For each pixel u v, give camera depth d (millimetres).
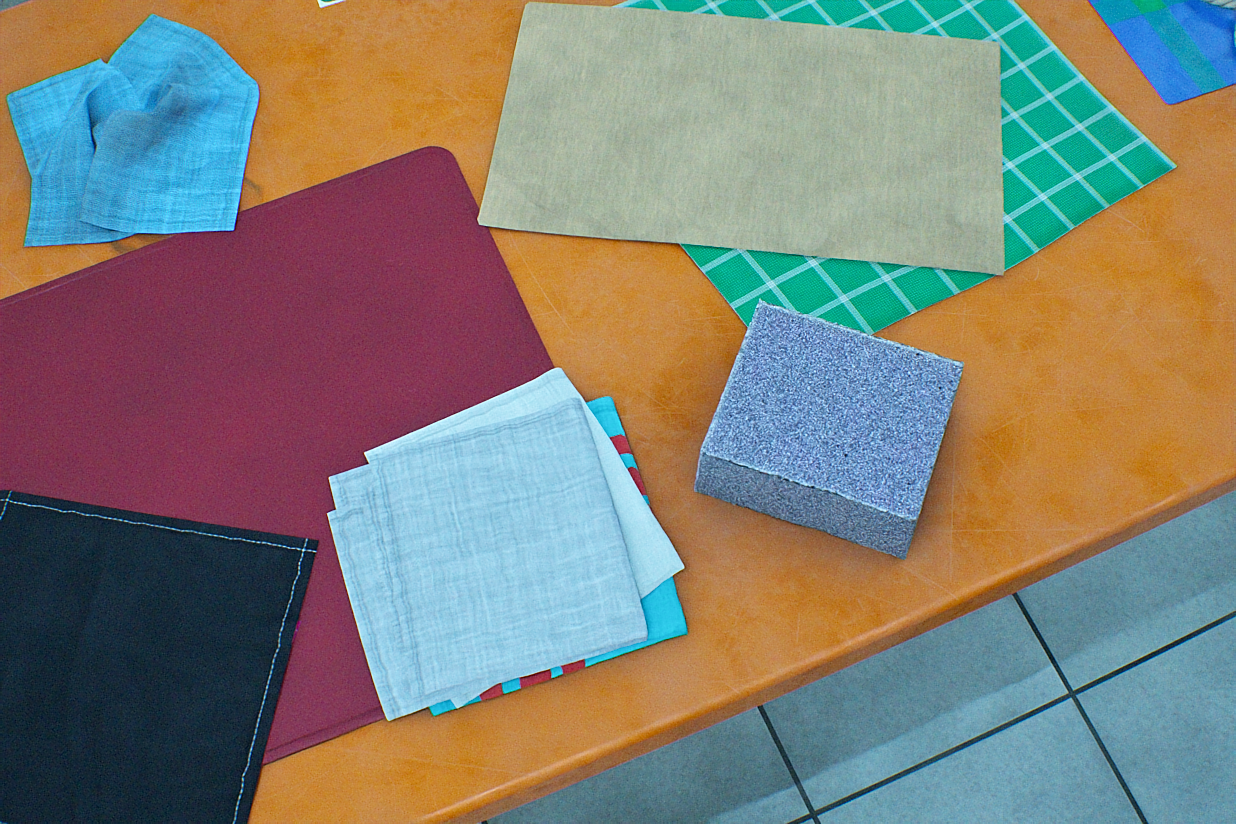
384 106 981
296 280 913
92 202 926
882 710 1550
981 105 974
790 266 914
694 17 1012
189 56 999
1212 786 1500
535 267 917
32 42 1018
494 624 788
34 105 987
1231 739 1524
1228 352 882
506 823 1496
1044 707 1547
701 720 789
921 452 797
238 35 1016
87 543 824
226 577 814
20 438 861
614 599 790
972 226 926
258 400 872
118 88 974
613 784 1515
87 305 906
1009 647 1581
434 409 867
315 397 872
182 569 816
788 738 1537
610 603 790
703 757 1528
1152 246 921
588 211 935
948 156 953
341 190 946
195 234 931
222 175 953
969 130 964
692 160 953
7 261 925
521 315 898
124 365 884
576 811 1502
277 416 866
